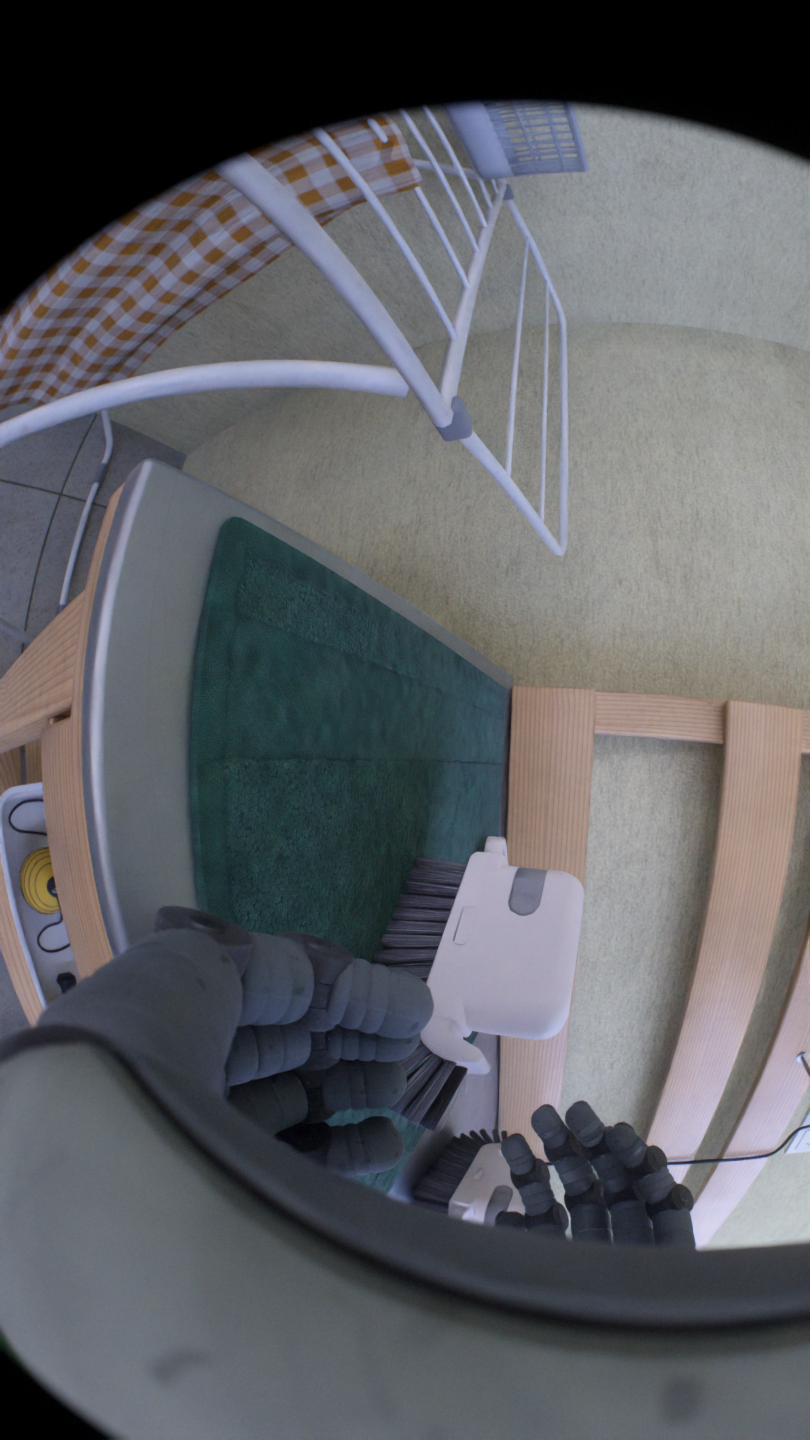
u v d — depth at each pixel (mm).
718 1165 468
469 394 405
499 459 425
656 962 506
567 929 185
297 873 132
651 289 231
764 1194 542
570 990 171
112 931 68
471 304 117
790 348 262
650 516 406
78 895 102
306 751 132
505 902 198
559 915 190
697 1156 551
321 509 487
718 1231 583
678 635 431
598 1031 541
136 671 67
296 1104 67
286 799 124
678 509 396
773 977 475
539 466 418
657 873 486
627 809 481
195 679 84
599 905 509
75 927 109
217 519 75
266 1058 56
